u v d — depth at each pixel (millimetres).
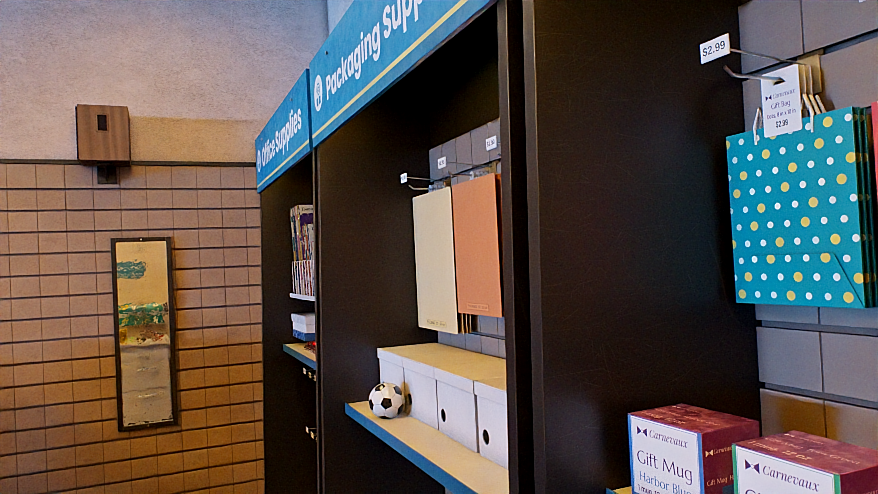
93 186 3066
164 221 3180
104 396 3053
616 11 957
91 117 2912
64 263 3008
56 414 2974
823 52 929
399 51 1355
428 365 1751
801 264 901
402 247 2211
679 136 996
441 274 2016
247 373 3306
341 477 2102
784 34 977
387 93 2209
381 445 2158
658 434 847
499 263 1711
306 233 3046
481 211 1752
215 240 3269
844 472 626
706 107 1019
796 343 978
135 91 3169
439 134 2192
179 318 3191
